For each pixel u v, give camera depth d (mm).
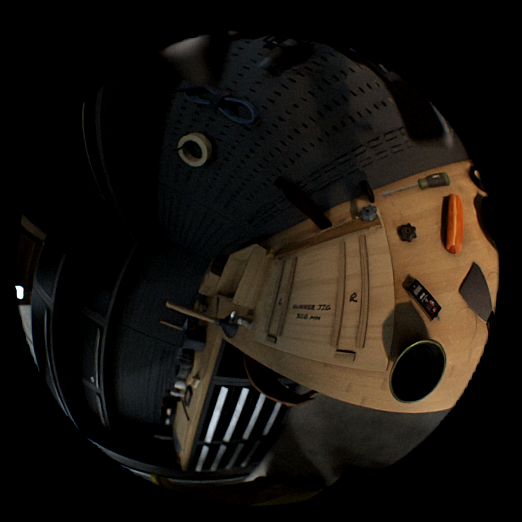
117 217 509
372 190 312
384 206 270
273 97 172
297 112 197
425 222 163
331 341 248
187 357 876
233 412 682
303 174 365
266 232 702
